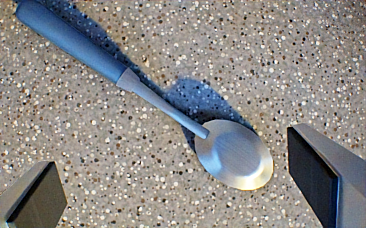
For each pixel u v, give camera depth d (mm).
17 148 158
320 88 169
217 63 166
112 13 165
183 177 162
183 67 165
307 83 169
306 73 169
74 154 160
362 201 59
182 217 161
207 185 163
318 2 172
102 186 160
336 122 168
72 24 163
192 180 162
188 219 161
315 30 171
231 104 166
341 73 170
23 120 159
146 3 166
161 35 166
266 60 168
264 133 166
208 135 157
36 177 92
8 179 157
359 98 170
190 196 162
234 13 168
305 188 88
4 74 160
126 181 161
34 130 159
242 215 163
